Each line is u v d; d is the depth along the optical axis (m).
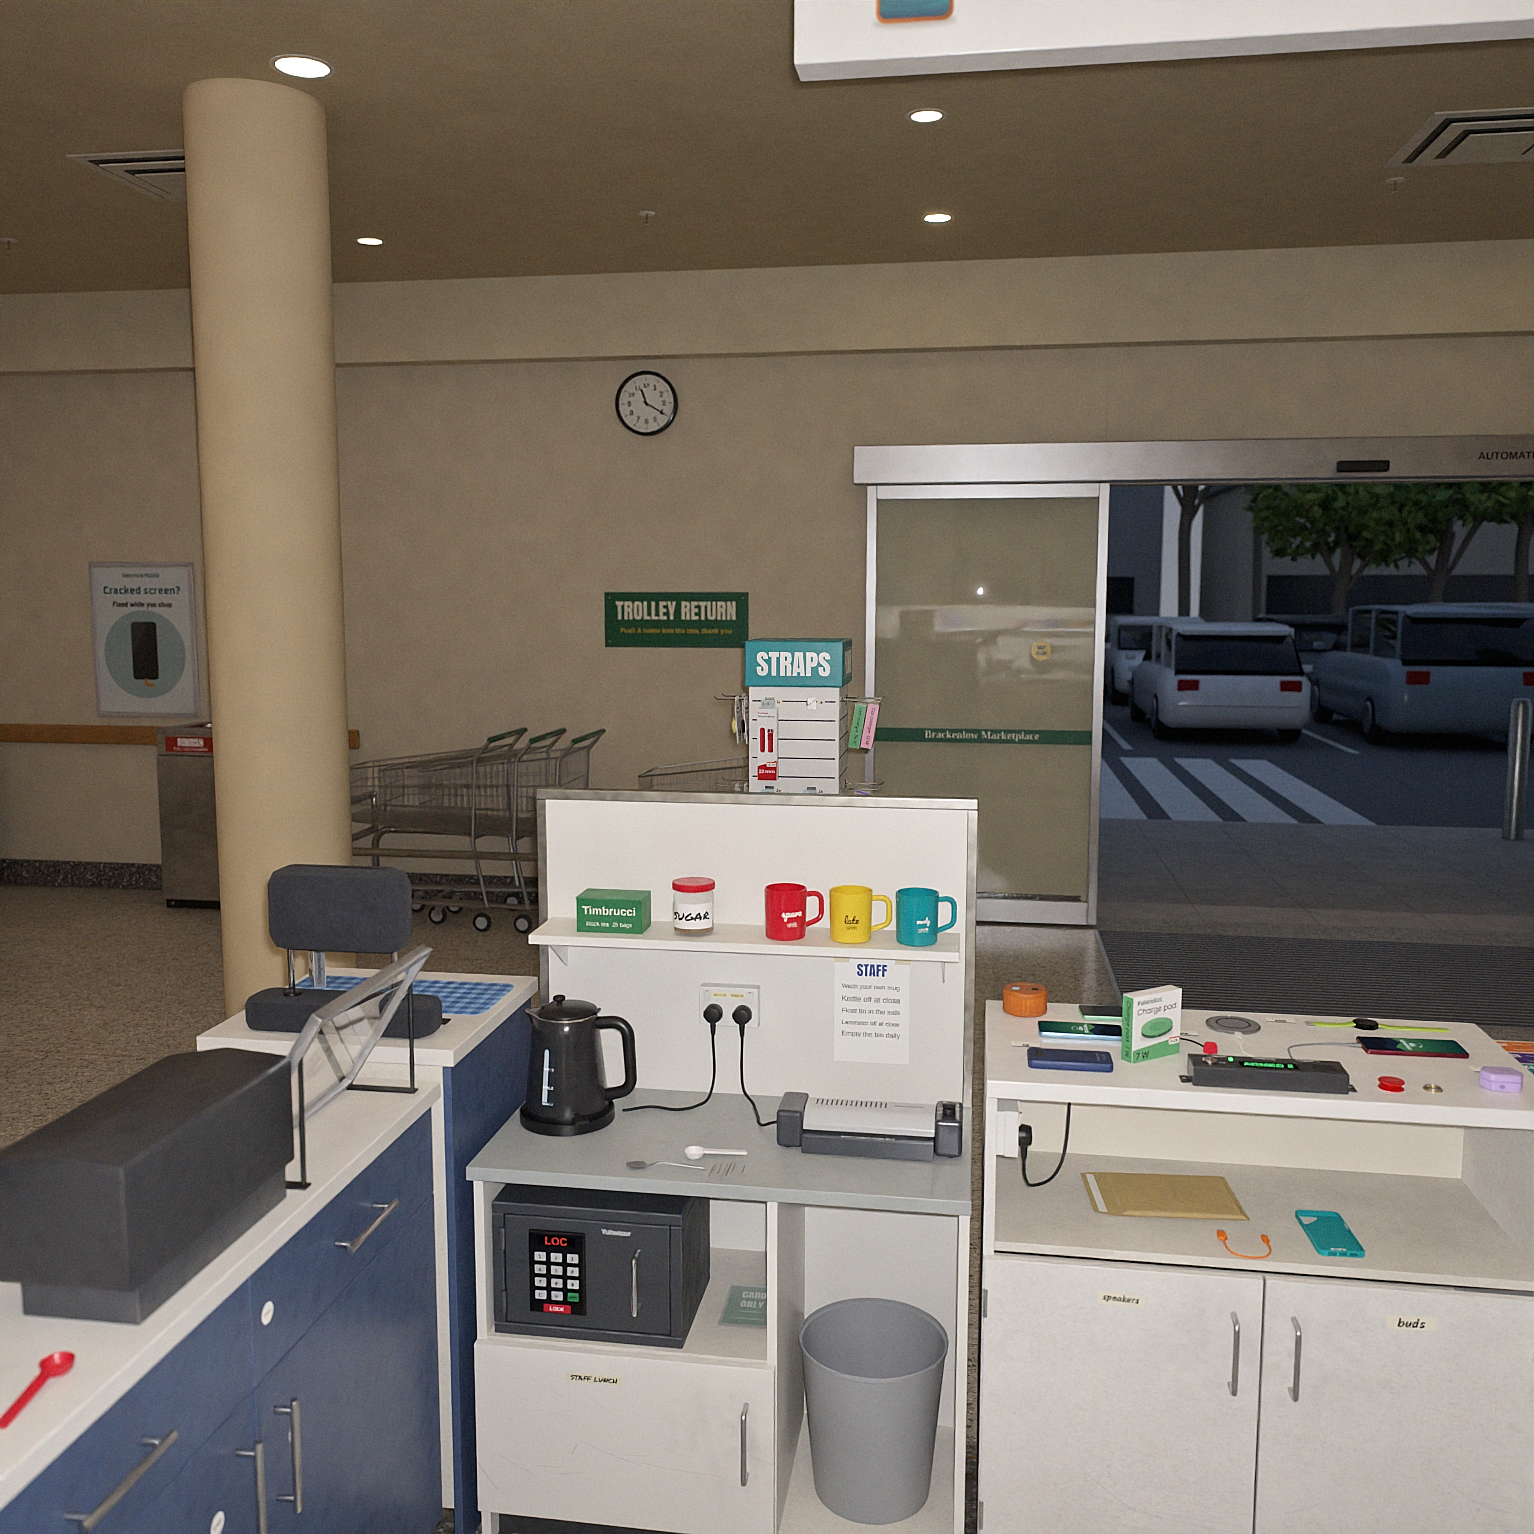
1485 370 6.584
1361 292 6.501
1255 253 6.554
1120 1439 2.251
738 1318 2.492
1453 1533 2.183
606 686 7.451
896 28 2.228
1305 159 5.201
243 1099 1.769
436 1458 2.404
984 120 4.771
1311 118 4.753
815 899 2.655
